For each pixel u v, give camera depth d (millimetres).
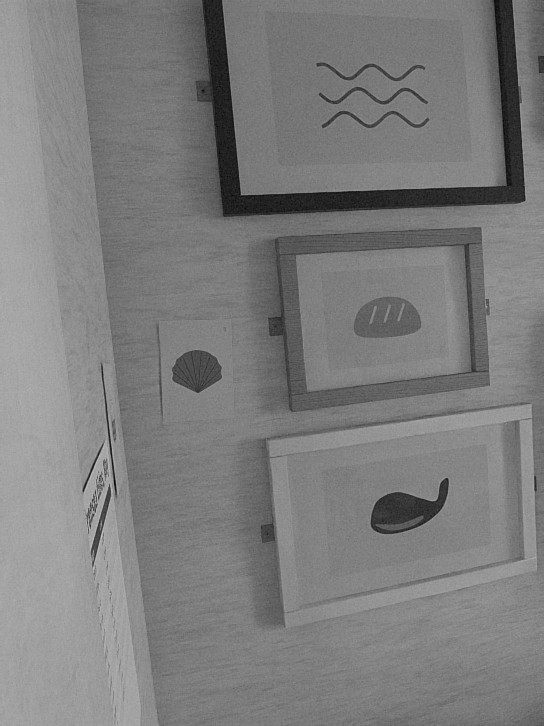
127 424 753
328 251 782
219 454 787
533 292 894
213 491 789
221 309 773
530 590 936
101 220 726
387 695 883
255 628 820
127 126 725
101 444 496
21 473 150
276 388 801
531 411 885
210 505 789
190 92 741
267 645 826
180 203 749
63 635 163
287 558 800
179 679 797
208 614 800
